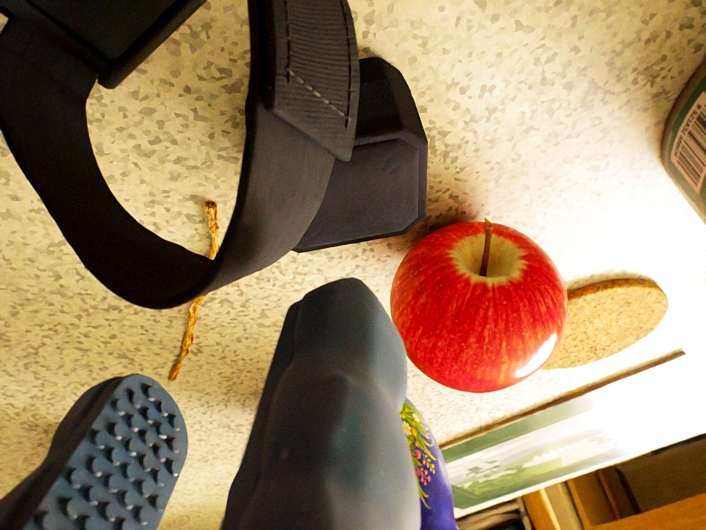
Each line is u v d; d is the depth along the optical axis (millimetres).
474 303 230
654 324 386
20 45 161
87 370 327
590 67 220
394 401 87
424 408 448
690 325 411
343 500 59
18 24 161
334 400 69
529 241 253
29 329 289
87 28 166
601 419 522
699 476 2128
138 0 162
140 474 105
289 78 93
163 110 204
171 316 300
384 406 78
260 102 92
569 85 225
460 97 221
